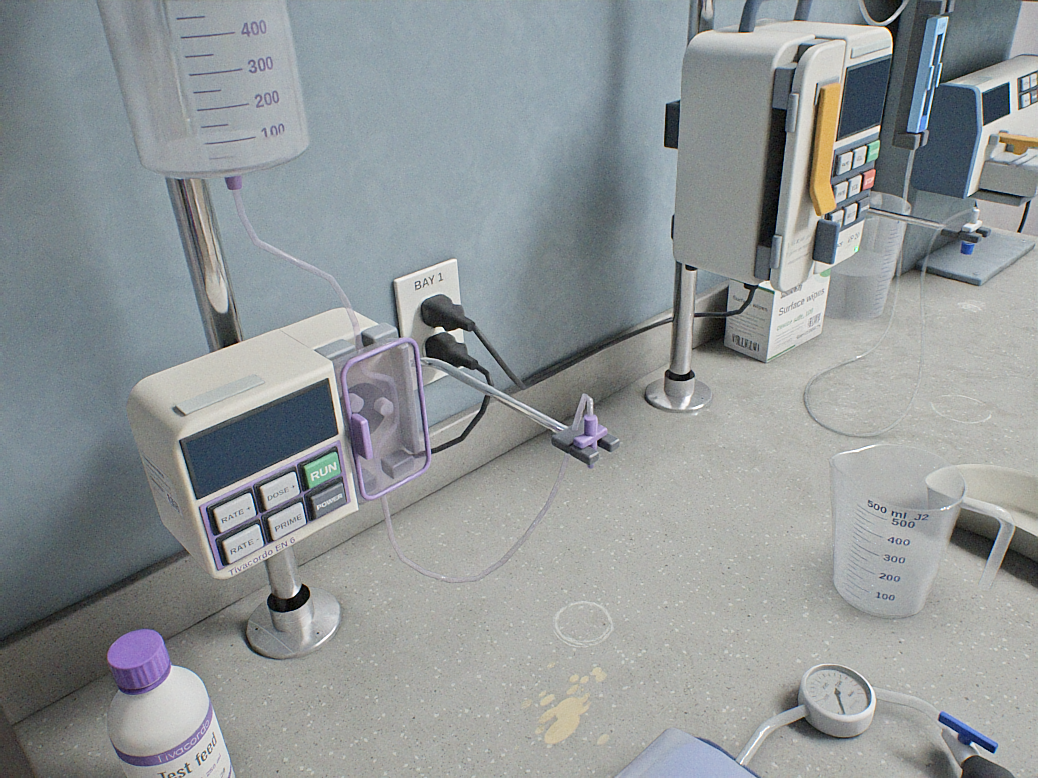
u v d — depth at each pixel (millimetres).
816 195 735
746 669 665
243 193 636
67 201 556
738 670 665
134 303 609
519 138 802
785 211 736
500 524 830
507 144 794
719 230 795
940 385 1019
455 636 708
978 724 614
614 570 768
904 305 1210
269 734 632
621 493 864
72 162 550
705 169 781
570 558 784
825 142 720
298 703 655
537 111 805
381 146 703
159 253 609
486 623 719
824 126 710
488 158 785
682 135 786
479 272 827
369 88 676
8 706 640
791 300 1063
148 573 686
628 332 1019
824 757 596
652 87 904
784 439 935
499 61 754
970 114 1094
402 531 827
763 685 652
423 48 697
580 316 956
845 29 737
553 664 677
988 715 620
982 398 990
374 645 703
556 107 820
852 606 718
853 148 771
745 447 925
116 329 607
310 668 685
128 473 652
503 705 646
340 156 680
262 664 690
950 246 1359
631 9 842
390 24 669
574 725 627
